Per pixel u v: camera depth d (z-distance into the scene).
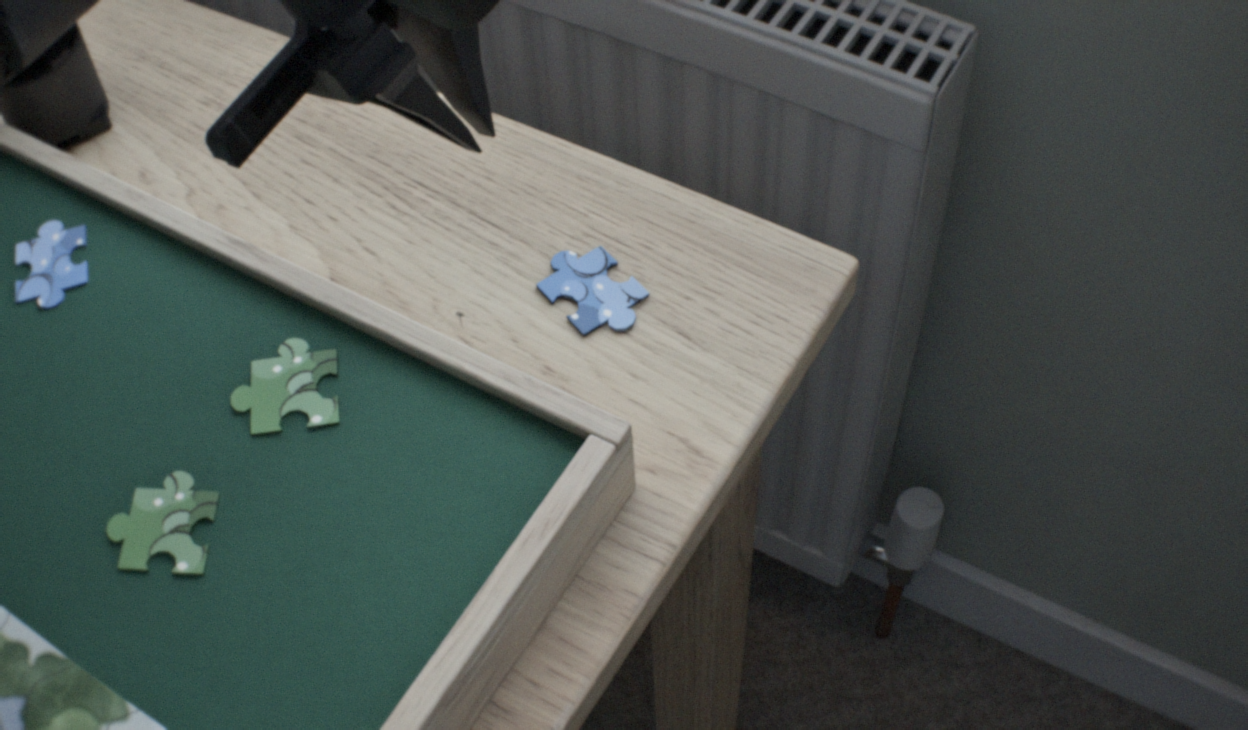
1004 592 1.240
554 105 0.910
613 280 0.647
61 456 0.551
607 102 0.878
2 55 0.630
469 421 0.554
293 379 0.567
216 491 0.539
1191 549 1.058
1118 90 0.770
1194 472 0.987
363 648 0.497
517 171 0.690
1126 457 1.020
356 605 0.508
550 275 0.647
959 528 1.225
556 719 0.523
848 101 0.762
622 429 0.540
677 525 0.571
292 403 0.560
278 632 0.502
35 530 0.530
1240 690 1.161
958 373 1.059
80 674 0.491
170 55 0.761
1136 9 0.719
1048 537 1.159
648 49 0.818
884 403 0.984
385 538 0.524
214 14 0.780
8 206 0.639
